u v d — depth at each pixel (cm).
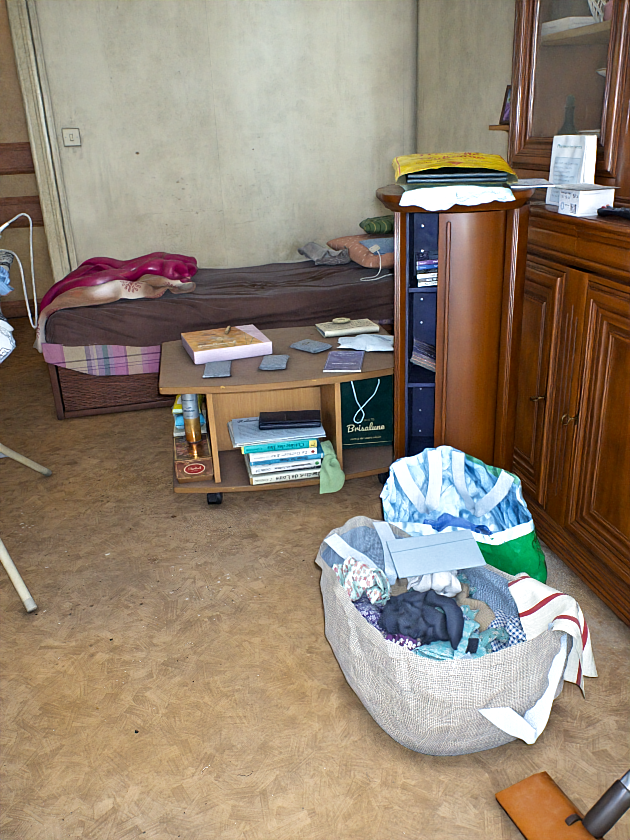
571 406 186.9
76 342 304.4
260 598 190.5
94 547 217.3
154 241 387.3
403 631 139.6
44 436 298.5
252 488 230.7
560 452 195.5
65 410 314.2
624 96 168.9
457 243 169.6
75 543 219.9
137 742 147.6
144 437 293.1
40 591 197.6
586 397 179.3
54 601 193.1
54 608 190.3
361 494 240.9
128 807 133.5
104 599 193.0
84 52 349.3
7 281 187.8
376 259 342.5
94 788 137.7
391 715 137.0
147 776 139.7
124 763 142.8
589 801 130.6
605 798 120.1
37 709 157.2
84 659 171.4
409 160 176.2
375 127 391.5
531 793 128.6
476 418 186.5
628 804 118.8
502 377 183.5
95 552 214.7
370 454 248.0
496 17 297.6
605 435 175.4
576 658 140.6
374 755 142.0
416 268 194.6
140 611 187.6
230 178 384.4
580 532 188.8
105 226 379.2
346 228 407.5
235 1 355.7
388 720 138.9
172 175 377.6
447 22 342.5
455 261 171.2
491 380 184.2
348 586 150.5
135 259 369.3
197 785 137.3
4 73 442.1
